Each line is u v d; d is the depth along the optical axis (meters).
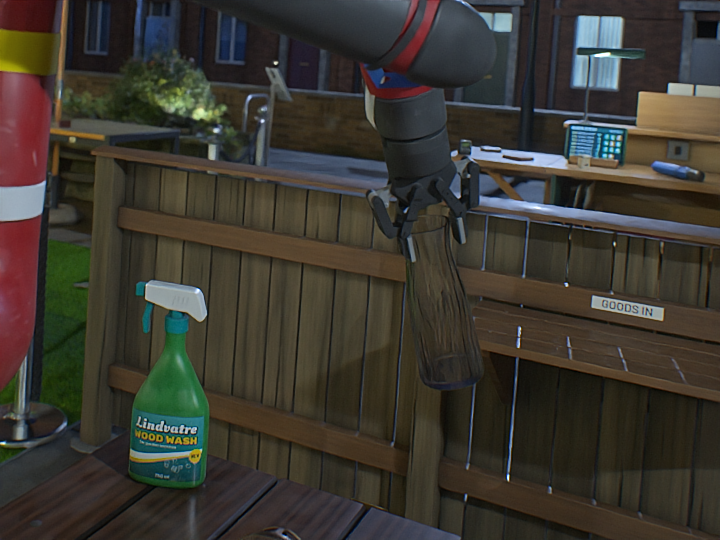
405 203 0.962
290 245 2.456
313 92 11.925
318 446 2.414
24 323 0.748
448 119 11.029
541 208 2.105
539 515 2.123
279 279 2.516
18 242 0.754
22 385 2.833
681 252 2.004
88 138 5.584
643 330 2.043
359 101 11.622
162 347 2.719
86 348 2.773
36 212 0.773
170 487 1.105
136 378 2.722
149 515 1.040
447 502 2.274
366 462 2.345
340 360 2.423
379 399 2.366
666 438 2.020
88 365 2.769
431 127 0.903
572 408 2.121
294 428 2.451
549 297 2.111
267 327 2.550
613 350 1.846
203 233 2.599
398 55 0.710
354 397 2.402
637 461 2.050
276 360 2.522
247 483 1.133
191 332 2.666
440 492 2.284
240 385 2.581
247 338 2.569
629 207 3.929
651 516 2.032
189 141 6.578
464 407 2.252
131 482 1.116
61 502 1.057
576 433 2.117
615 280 2.073
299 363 2.485
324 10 0.671
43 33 0.754
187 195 2.682
